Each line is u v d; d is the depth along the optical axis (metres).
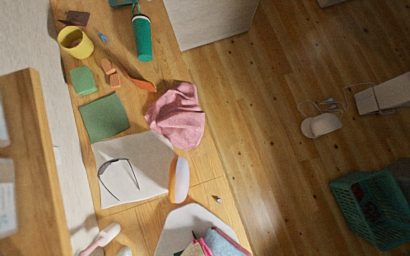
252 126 1.715
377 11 1.934
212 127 1.716
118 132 0.846
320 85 1.785
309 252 1.516
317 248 1.521
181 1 1.303
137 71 0.907
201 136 0.838
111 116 0.862
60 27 0.956
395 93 1.388
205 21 1.574
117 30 0.951
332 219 1.561
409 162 1.501
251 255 0.707
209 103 1.759
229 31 1.817
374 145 1.674
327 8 1.944
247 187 1.614
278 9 1.946
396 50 1.849
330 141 1.684
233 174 1.635
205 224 0.745
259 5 1.957
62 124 0.771
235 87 1.788
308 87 1.782
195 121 0.821
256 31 1.900
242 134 1.702
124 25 0.956
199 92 1.781
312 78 1.799
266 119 1.726
